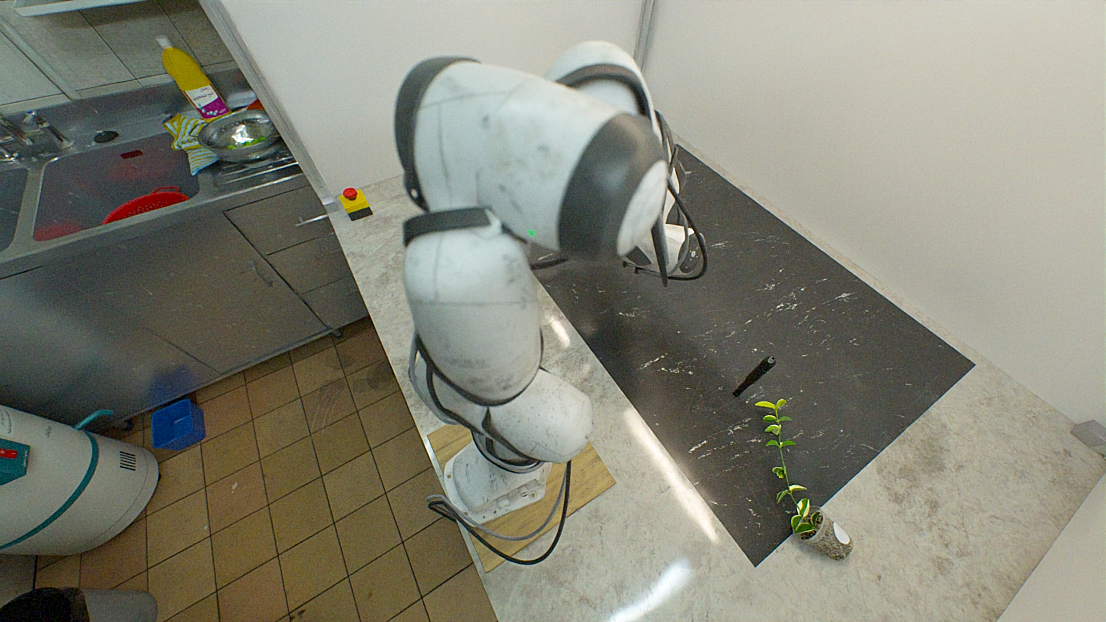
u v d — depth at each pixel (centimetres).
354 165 122.1
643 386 90.2
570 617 65.8
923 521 75.5
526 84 24.6
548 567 69.7
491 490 68.1
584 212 23.1
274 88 97.8
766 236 119.9
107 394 141.4
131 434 161.4
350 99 108.5
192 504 147.2
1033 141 75.2
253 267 134.9
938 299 100.1
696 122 141.0
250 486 151.2
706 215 124.8
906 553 72.4
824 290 108.1
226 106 137.6
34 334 115.3
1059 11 66.5
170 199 140.4
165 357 143.2
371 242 114.4
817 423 86.2
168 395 155.7
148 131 134.1
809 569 70.6
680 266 62.7
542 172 23.3
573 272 109.6
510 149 23.6
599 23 131.4
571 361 93.6
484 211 26.4
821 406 88.5
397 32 103.1
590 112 23.5
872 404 89.1
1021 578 70.6
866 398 89.9
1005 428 86.7
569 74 29.6
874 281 110.6
